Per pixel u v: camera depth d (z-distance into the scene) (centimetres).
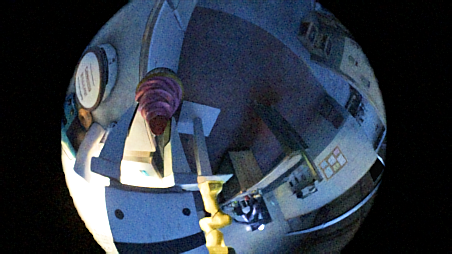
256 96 135.3
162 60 30.2
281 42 78.2
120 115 21.3
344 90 170.3
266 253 163.1
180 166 8.6
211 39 70.5
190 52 75.7
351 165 98.7
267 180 130.1
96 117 15.6
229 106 137.2
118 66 11.7
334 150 159.4
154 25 10.1
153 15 6.5
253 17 53.3
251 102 141.0
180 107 118.0
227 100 129.6
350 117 107.1
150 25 8.6
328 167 171.5
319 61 79.7
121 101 18.8
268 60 97.8
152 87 7.7
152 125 8.1
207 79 102.9
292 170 295.4
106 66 7.0
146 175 46.8
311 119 225.5
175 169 8.0
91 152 12.0
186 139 159.1
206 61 87.5
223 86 114.1
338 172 136.9
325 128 190.5
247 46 82.1
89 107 8.3
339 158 140.8
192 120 135.8
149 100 7.6
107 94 12.8
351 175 91.5
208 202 65.4
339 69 50.2
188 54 76.7
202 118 138.2
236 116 153.1
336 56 44.3
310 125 240.3
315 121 222.4
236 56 89.8
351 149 105.5
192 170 235.3
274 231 234.4
